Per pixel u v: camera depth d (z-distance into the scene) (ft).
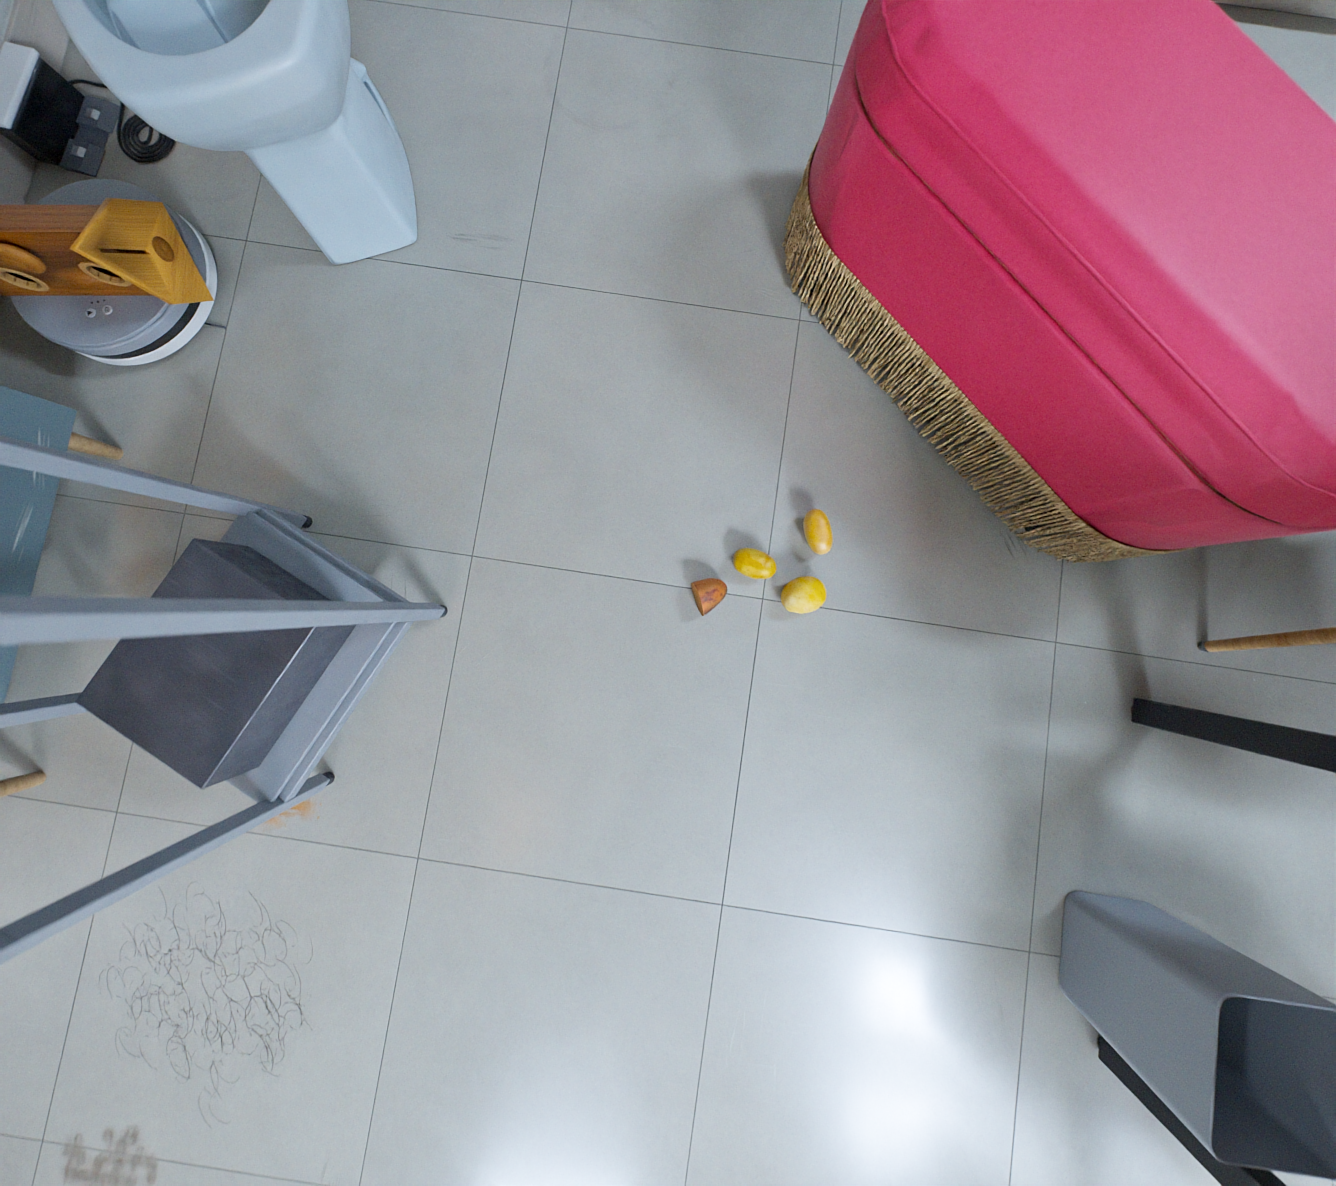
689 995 3.011
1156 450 2.112
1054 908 3.057
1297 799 3.113
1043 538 3.012
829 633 3.184
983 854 3.081
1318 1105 2.263
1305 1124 2.294
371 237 3.242
